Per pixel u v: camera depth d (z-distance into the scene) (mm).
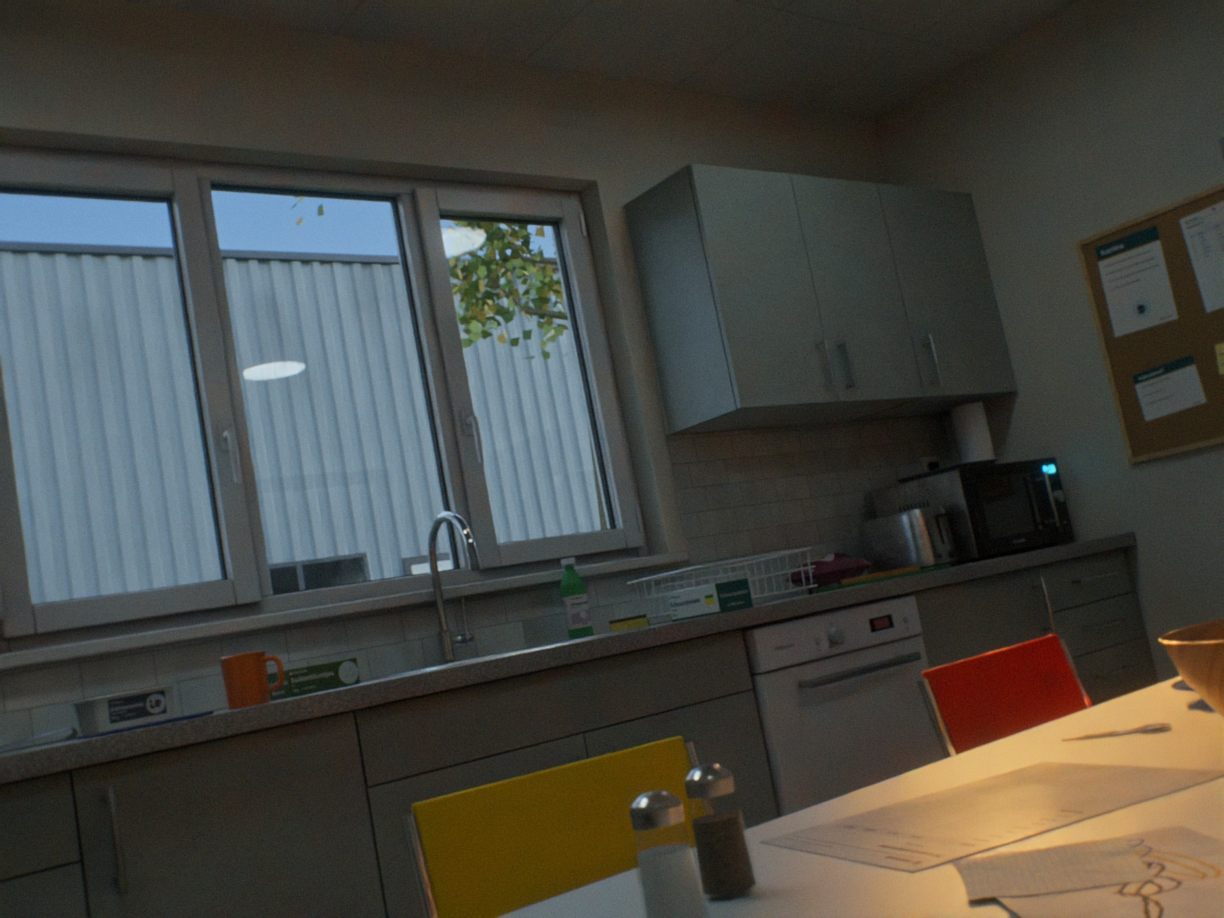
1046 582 3625
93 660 2558
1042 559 3570
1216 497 3681
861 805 1064
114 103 2850
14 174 2742
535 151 3576
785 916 749
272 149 3068
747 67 3938
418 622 3022
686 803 1338
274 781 2149
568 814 1272
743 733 2808
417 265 3351
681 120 3970
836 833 960
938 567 3429
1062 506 3997
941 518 3706
